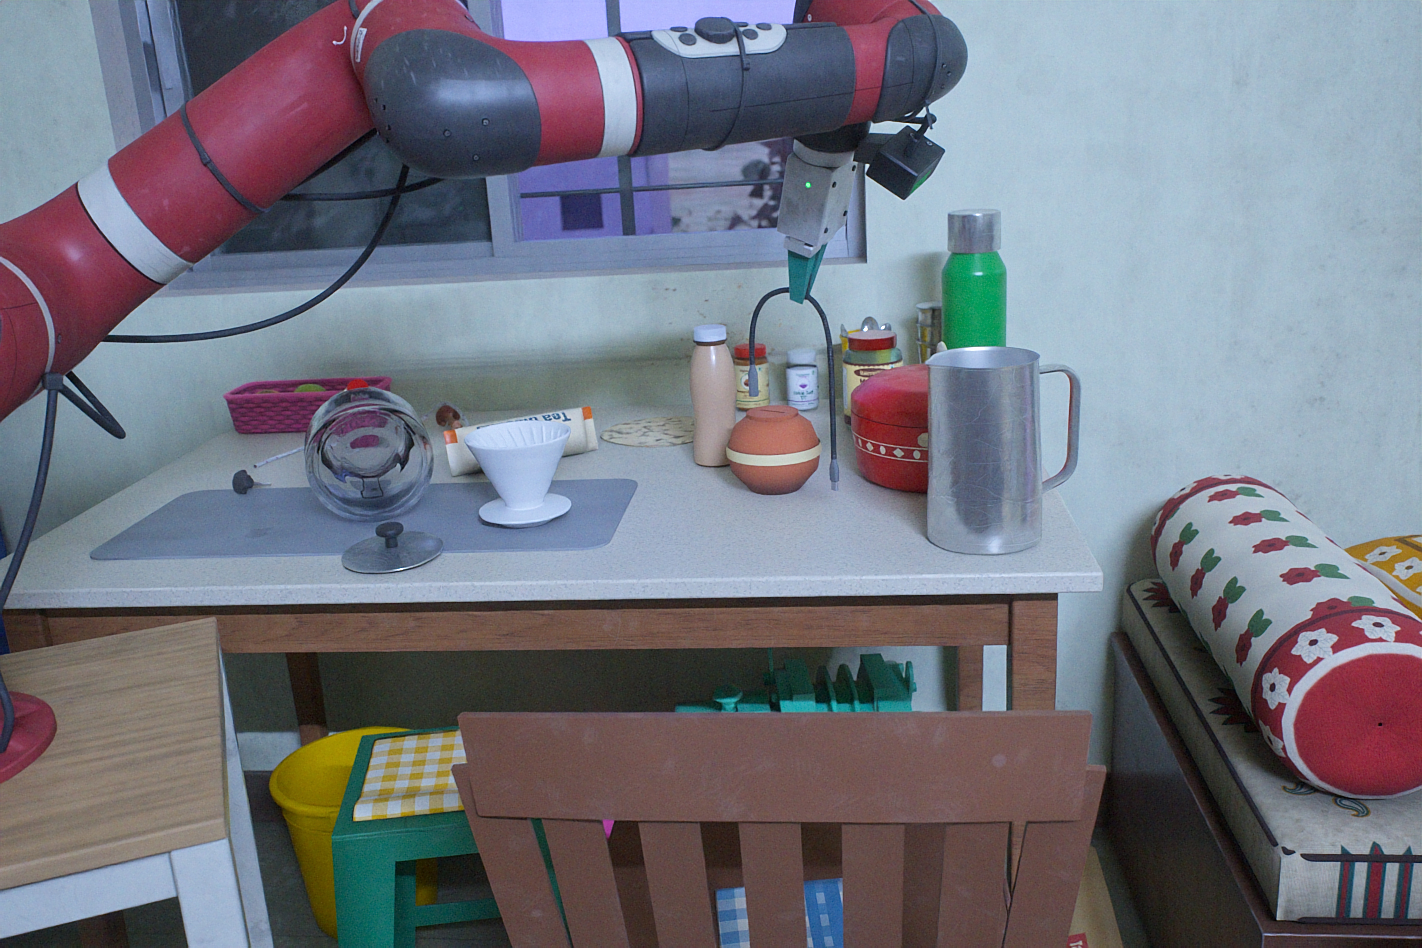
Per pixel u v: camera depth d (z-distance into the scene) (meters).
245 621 1.400
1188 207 1.844
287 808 1.894
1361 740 1.312
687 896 0.963
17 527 2.220
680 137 0.986
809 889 1.303
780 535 1.379
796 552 1.326
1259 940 1.315
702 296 1.963
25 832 0.881
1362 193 1.811
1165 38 1.782
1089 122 1.826
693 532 1.407
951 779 0.877
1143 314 1.895
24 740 0.986
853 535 1.365
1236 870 1.408
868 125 1.230
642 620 1.345
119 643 1.195
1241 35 1.770
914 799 0.881
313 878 1.948
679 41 0.969
